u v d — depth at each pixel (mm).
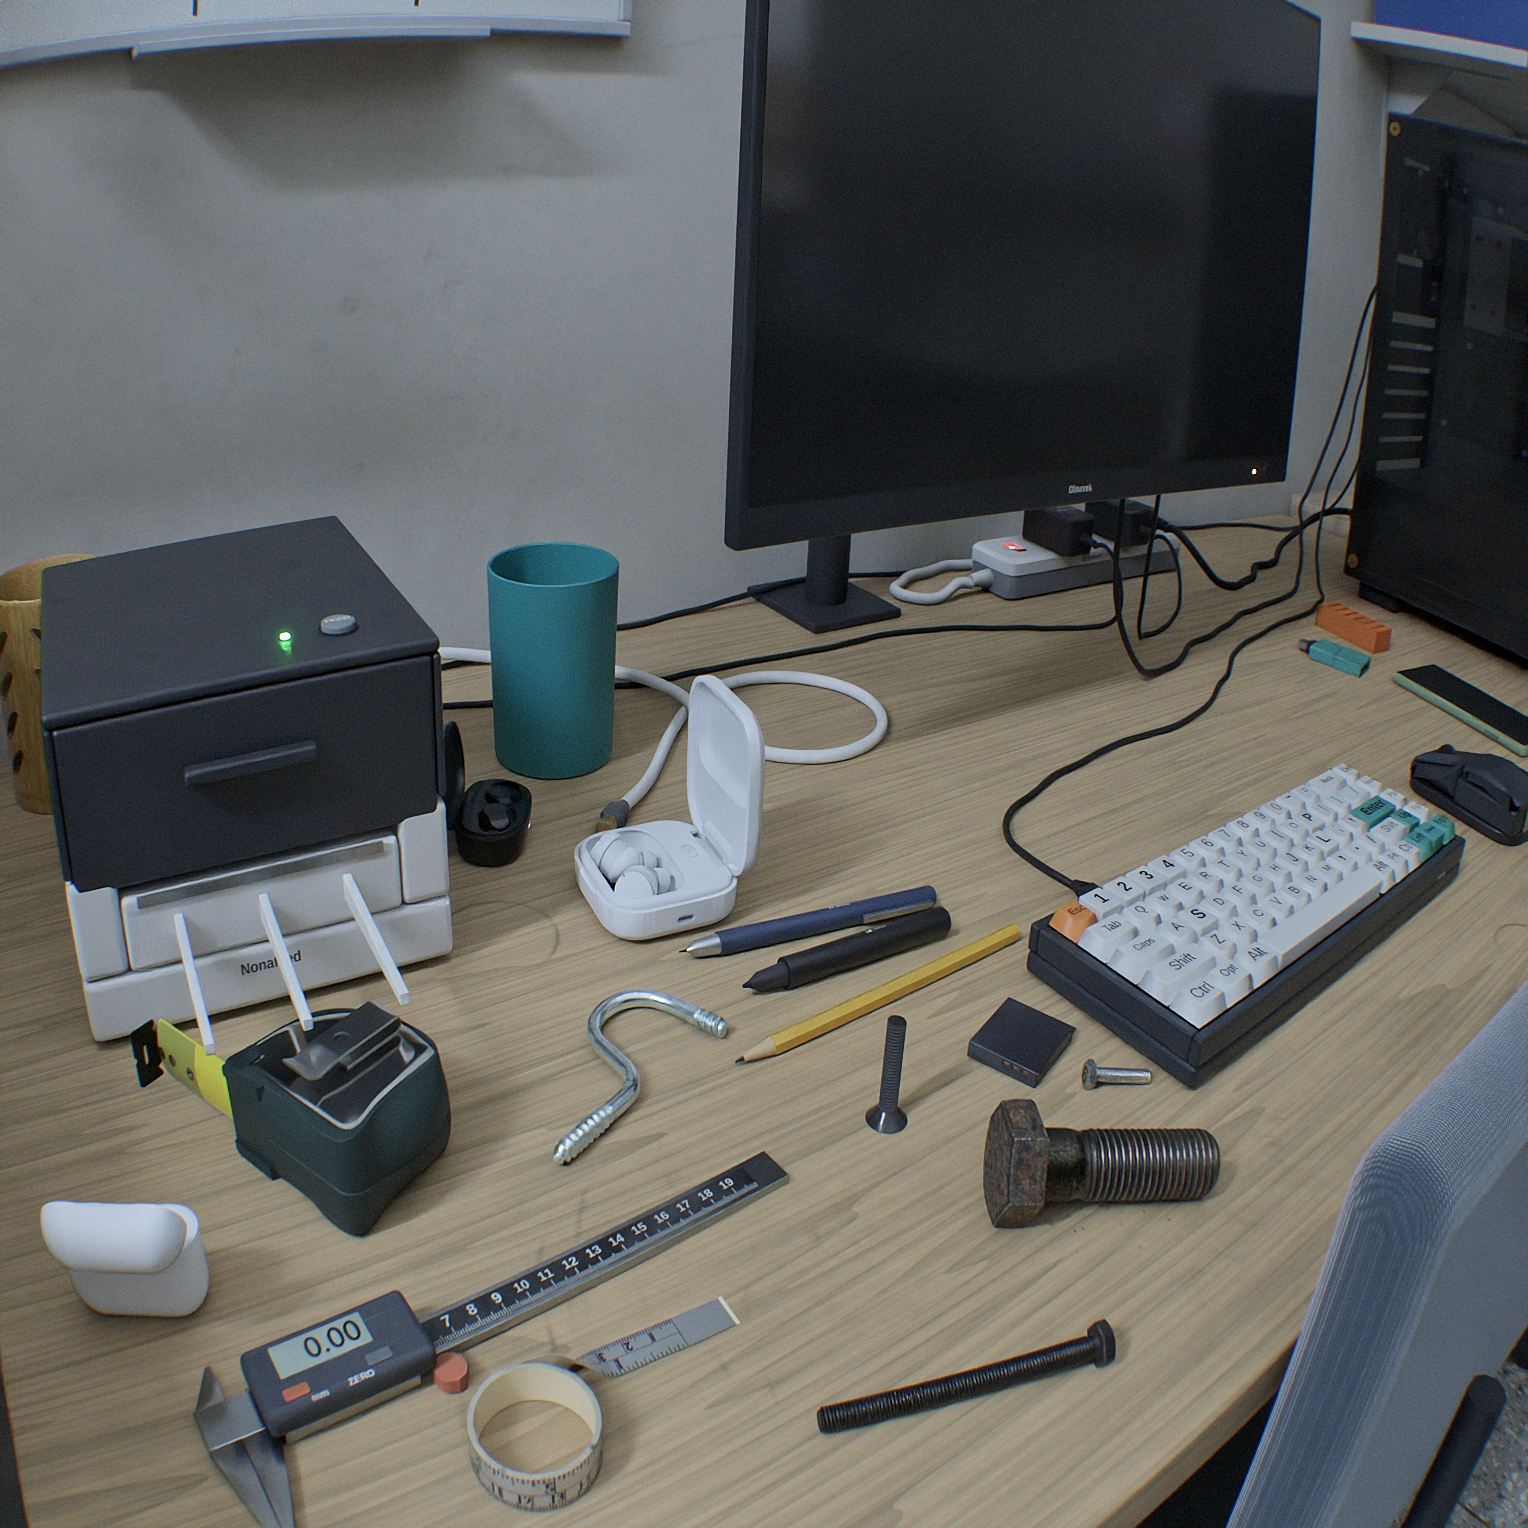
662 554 998
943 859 693
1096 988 560
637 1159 478
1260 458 903
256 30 679
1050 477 768
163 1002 504
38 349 672
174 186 694
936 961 592
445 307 832
